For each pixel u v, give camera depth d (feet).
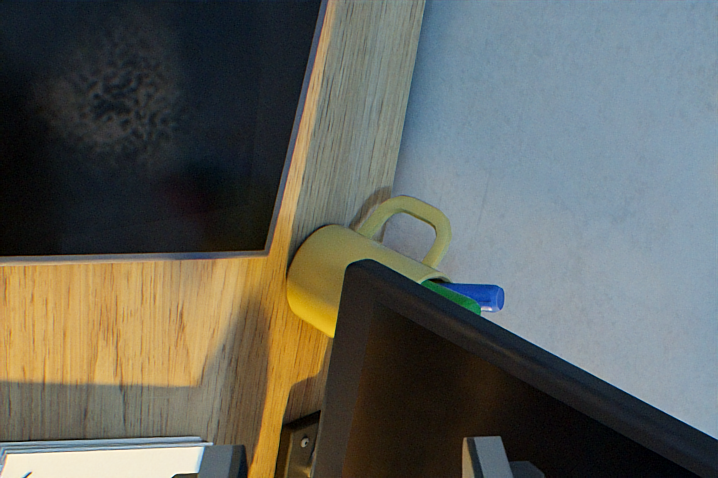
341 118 2.347
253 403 2.563
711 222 2.267
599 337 2.505
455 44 2.471
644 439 1.632
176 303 2.204
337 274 2.364
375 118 2.439
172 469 2.370
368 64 2.338
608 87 2.299
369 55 2.328
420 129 2.597
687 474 1.608
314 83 2.232
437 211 2.418
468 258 2.639
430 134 2.586
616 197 2.369
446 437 1.849
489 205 2.557
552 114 2.391
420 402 1.856
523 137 2.449
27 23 1.649
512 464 0.666
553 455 1.735
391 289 1.819
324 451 2.030
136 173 1.933
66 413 2.108
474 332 1.753
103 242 1.945
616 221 2.387
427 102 2.562
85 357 2.079
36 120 1.732
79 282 1.984
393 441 1.921
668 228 2.324
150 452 2.286
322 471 2.051
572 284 2.500
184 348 2.285
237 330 2.394
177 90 1.922
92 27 1.736
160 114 1.916
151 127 1.913
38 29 1.667
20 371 1.973
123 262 2.044
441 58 2.503
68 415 2.114
